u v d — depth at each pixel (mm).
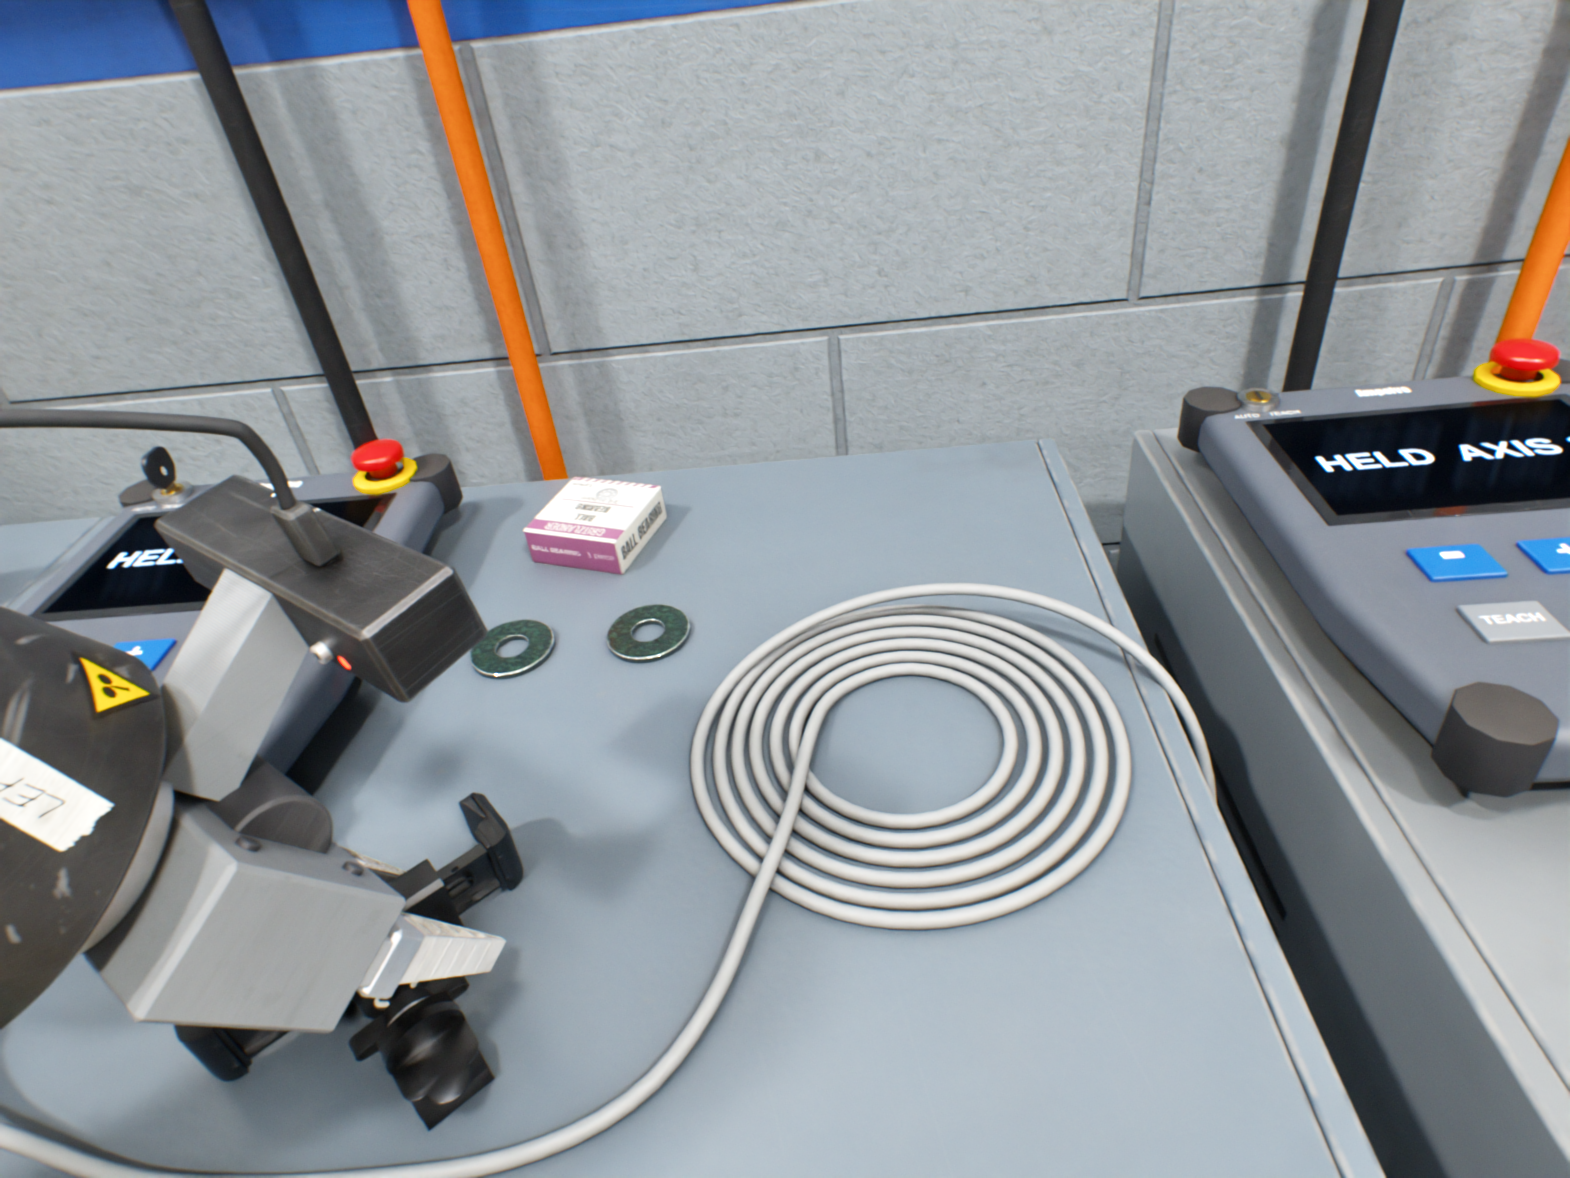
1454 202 614
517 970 361
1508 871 352
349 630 242
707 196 621
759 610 520
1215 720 523
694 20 563
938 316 664
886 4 556
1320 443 508
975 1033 324
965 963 344
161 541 555
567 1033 339
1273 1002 323
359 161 613
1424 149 596
